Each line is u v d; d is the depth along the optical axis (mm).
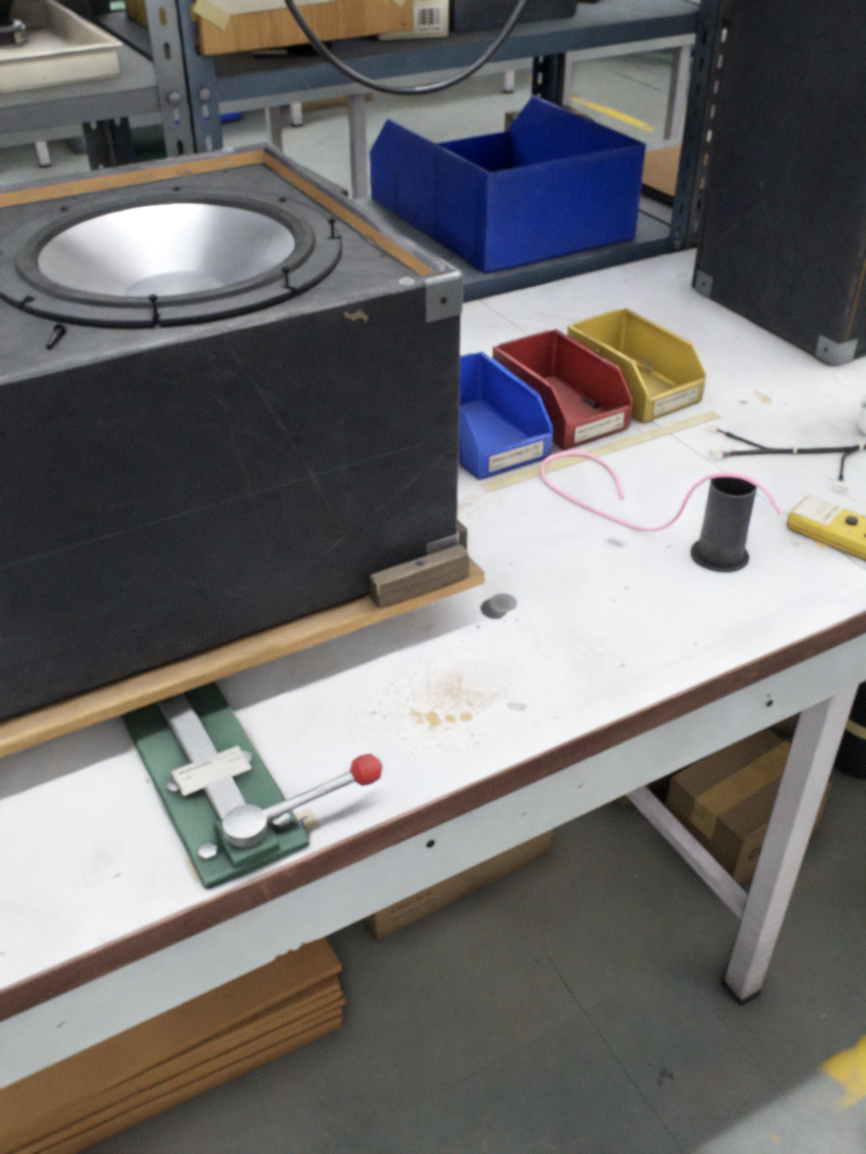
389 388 944
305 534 984
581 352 1465
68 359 796
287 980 1554
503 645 1105
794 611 1147
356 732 1011
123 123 1782
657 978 1706
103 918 856
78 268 1011
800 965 1723
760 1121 1533
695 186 1871
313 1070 1591
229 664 996
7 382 776
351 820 931
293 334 869
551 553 1225
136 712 1017
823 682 1206
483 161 2124
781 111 1511
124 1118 1500
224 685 1060
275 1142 1510
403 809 941
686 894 1827
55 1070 1450
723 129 1614
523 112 2059
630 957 1735
